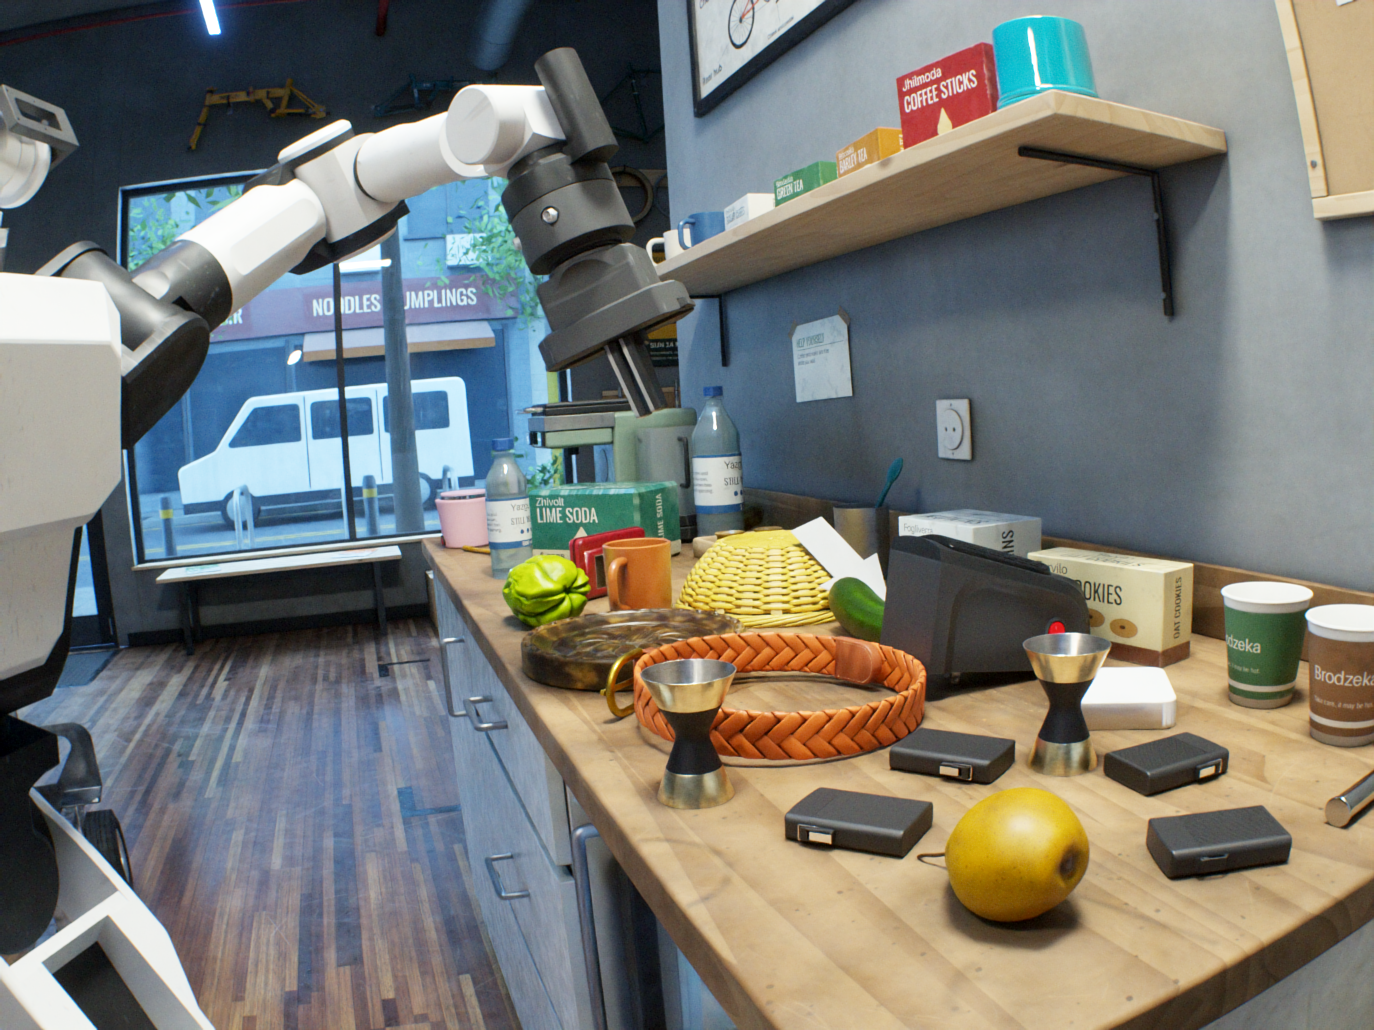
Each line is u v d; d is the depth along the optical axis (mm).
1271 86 693
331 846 2553
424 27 5346
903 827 496
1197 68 771
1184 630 792
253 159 5119
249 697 4089
